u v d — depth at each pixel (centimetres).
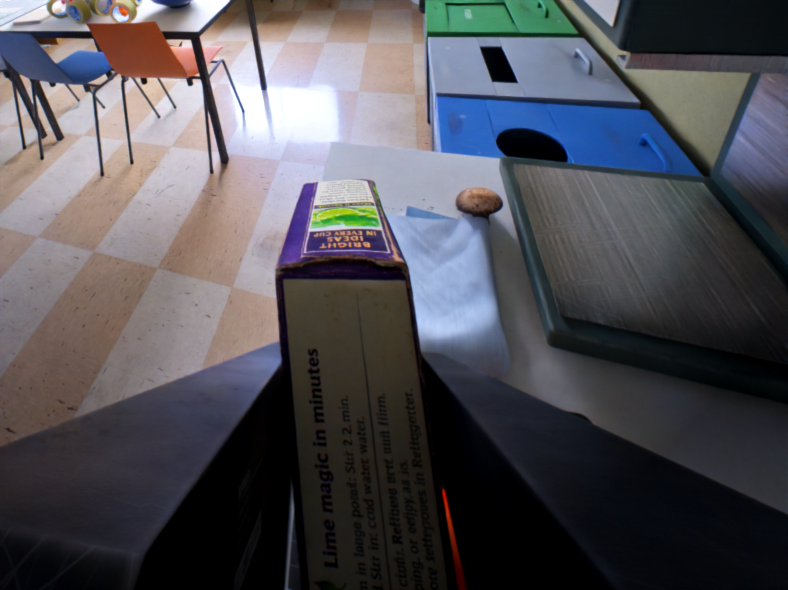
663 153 70.4
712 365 29.3
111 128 231.4
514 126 86.6
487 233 42.8
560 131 83.2
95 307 135.5
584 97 91.6
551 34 120.0
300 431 7.3
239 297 131.1
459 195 46.7
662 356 30.2
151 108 244.4
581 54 102.2
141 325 127.7
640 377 31.6
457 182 51.3
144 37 160.4
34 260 156.5
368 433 7.1
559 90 95.1
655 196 41.8
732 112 67.3
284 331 7.6
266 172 180.5
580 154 77.0
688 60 21.3
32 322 134.1
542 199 43.5
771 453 27.1
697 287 33.7
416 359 7.1
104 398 111.3
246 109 227.9
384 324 7.2
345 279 7.5
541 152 95.3
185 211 167.2
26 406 112.4
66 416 108.8
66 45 363.7
